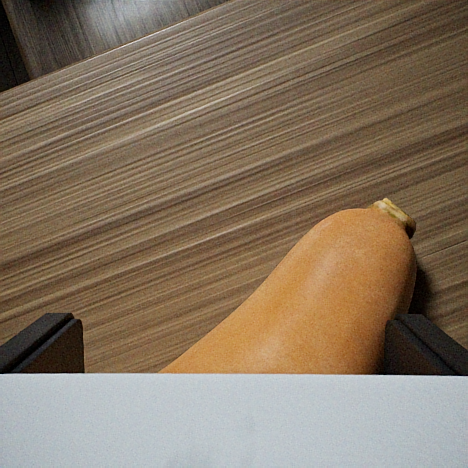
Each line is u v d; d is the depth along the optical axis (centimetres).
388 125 16.1
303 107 16.5
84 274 16.3
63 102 17.2
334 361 11.2
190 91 16.8
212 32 17.0
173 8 49.5
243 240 16.0
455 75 16.2
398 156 16.0
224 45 17.0
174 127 16.7
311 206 16.0
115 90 17.1
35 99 17.3
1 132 17.2
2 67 100.4
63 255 16.5
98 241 16.4
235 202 16.2
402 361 10.5
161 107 16.8
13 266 16.5
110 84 17.1
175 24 17.3
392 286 12.5
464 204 15.6
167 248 16.2
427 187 15.8
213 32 17.0
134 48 17.2
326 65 16.6
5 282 16.5
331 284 12.2
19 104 17.3
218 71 16.9
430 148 15.9
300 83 16.6
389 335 11.5
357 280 12.3
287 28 16.9
